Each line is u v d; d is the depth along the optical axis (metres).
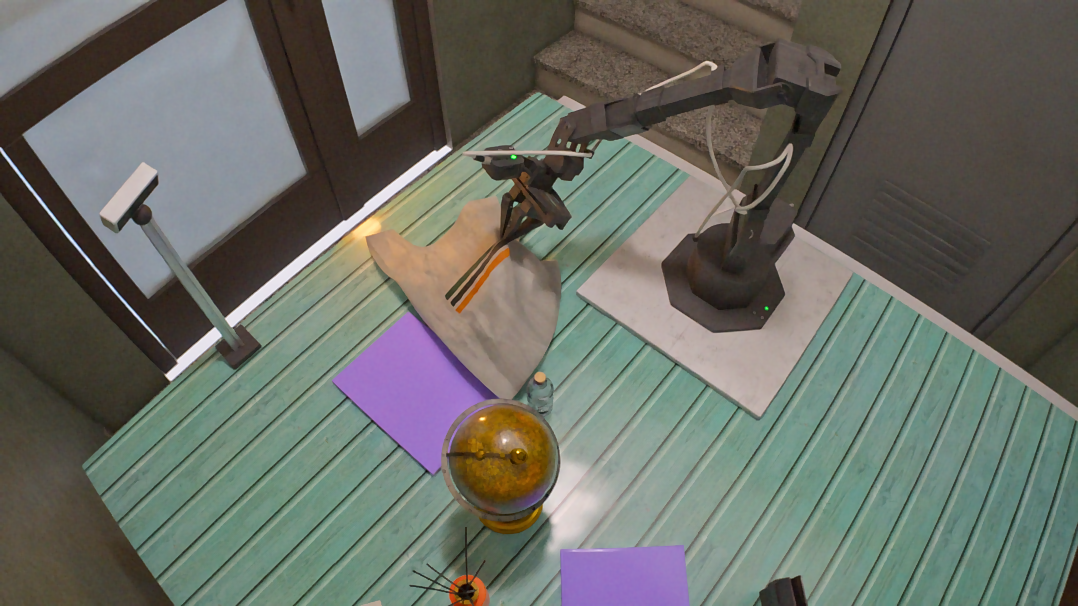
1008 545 0.820
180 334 1.923
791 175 2.004
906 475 0.890
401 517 0.855
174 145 1.571
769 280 1.066
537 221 0.960
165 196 1.633
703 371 0.977
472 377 0.969
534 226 0.960
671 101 0.786
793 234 1.125
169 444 0.899
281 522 0.842
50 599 0.682
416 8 1.989
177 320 1.882
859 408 0.955
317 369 0.982
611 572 0.808
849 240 2.066
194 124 1.589
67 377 1.567
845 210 1.997
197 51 1.472
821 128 1.807
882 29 1.501
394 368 0.975
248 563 0.806
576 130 0.868
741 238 0.913
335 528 0.842
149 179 0.695
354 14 1.830
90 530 1.017
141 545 0.807
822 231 2.123
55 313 1.442
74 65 1.197
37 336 1.421
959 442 0.918
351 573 0.808
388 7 1.923
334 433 0.922
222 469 0.882
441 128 2.468
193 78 1.508
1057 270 1.546
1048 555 0.806
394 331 1.012
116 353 1.688
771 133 1.946
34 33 1.093
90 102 1.297
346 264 1.099
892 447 0.917
